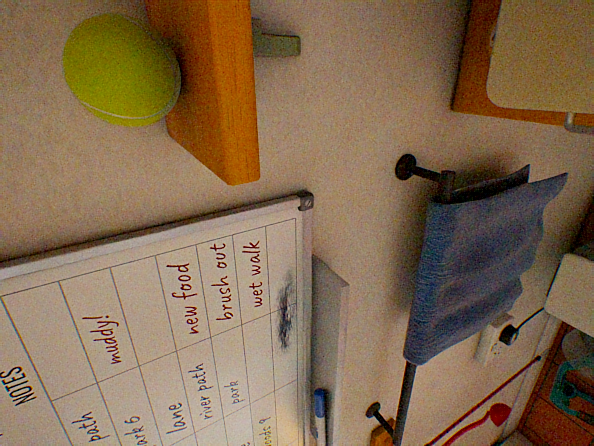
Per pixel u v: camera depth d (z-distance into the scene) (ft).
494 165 2.104
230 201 1.246
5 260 0.949
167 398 1.388
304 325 1.650
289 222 1.380
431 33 1.449
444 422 3.402
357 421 2.414
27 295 0.978
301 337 1.690
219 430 1.627
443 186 1.469
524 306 3.367
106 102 0.612
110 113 0.635
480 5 1.441
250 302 1.430
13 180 0.893
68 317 1.061
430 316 1.743
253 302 1.439
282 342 1.626
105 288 1.088
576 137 2.564
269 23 1.085
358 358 2.109
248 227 1.286
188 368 1.387
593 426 3.715
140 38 0.602
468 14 1.520
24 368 1.049
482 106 1.530
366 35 1.287
